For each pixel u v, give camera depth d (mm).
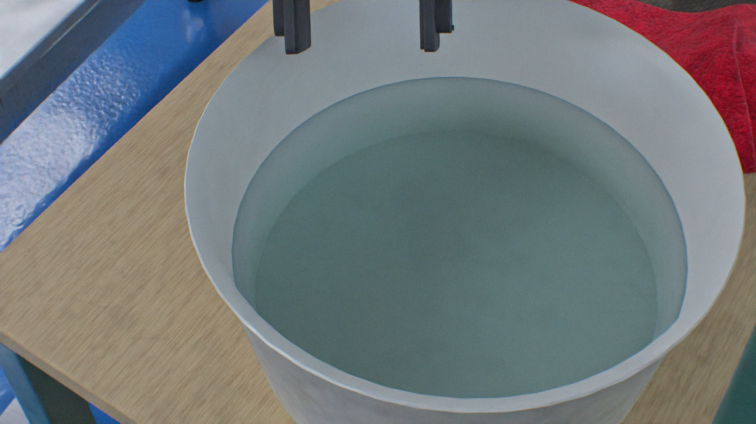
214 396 575
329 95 620
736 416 275
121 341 598
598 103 610
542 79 624
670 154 573
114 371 585
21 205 1645
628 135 602
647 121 585
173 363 588
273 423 565
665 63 565
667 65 564
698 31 678
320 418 515
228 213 562
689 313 469
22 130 1744
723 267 482
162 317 607
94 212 656
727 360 583
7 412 1263
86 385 580
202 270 627
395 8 603
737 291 612
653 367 495
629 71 583
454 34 619
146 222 650
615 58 586
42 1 1065
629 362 454
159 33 1885
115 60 1844
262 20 763
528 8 599
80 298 616
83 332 602
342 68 614
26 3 1064
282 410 569
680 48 678
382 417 472
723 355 585
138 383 581
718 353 586
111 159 683
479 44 622
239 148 572
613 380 444
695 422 560
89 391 580
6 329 603
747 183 662
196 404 572
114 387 579
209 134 540
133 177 673
